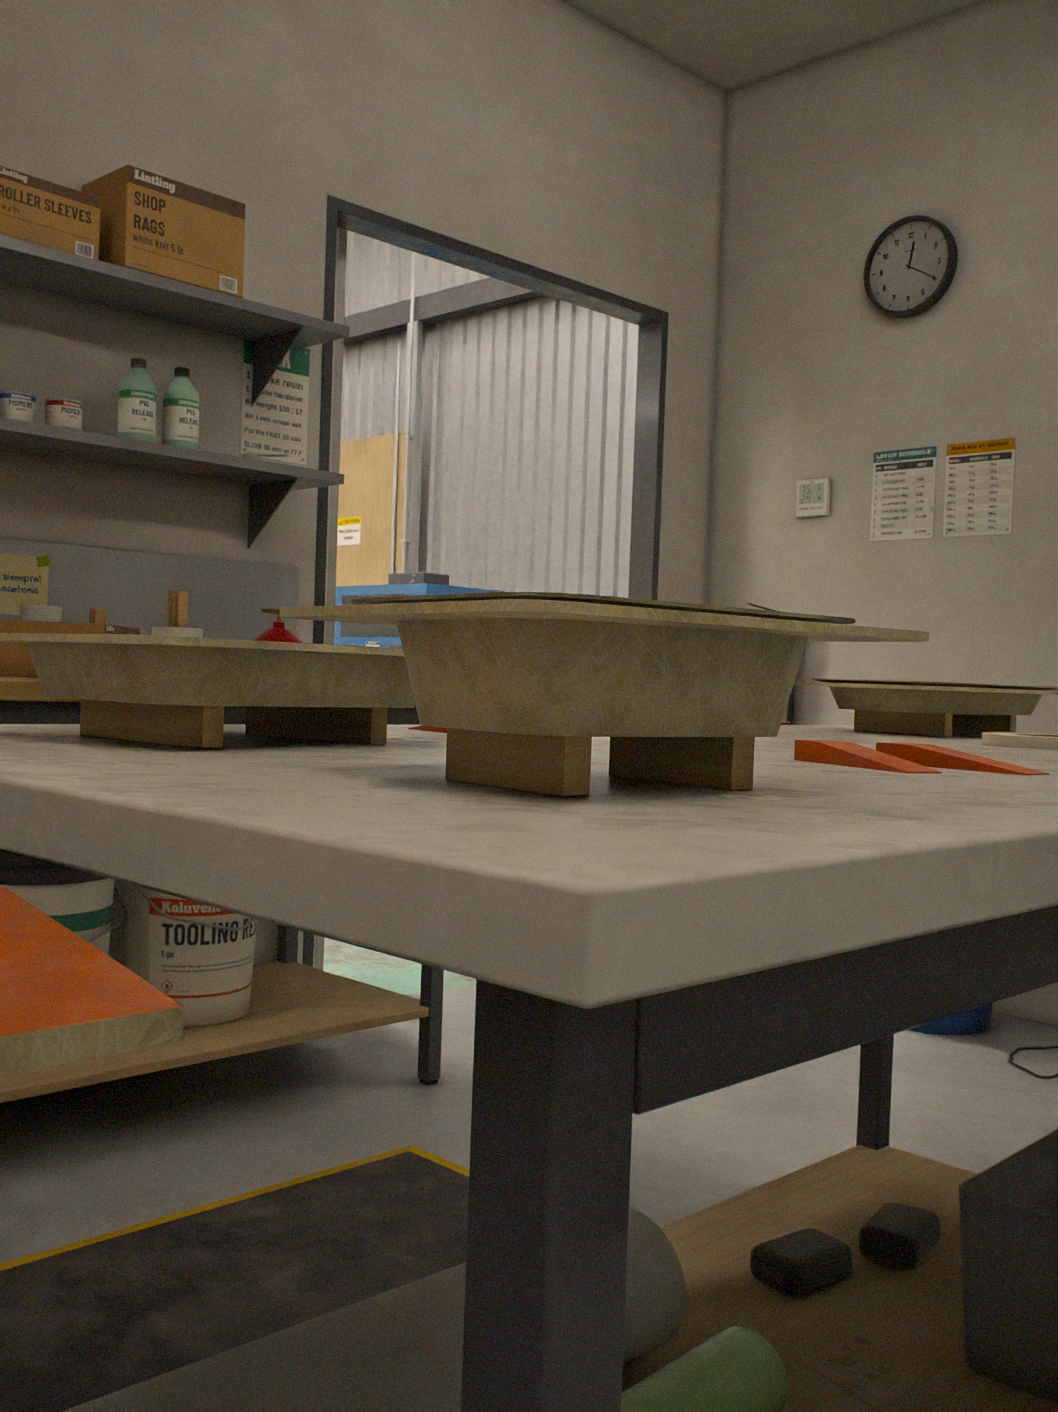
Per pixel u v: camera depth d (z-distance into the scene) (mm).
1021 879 560
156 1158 2526
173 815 528
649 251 4402
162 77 3145
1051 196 3834
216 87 3246
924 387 4111
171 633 2953
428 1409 1184
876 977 538
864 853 473
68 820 592
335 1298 1972
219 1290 1984
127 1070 2501
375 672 1015
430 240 3738
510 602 560
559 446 7609
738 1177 2537
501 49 3899
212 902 508
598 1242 424
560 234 4105
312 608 687
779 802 661
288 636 3214
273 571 3411
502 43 3901
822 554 4365
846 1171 2041
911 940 557
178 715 942
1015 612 3900
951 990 583
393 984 4010
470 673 659
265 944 3456
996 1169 1527
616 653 637
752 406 4566
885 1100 2151
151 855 540
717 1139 2745
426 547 8392
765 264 4532
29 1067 278
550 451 7633
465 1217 2283
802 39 4252
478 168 3856
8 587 2927
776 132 4505
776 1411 1309
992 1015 3891
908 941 555
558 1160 409
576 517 7511
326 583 3691
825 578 4356
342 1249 2139
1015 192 3910
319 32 3450
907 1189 1976
